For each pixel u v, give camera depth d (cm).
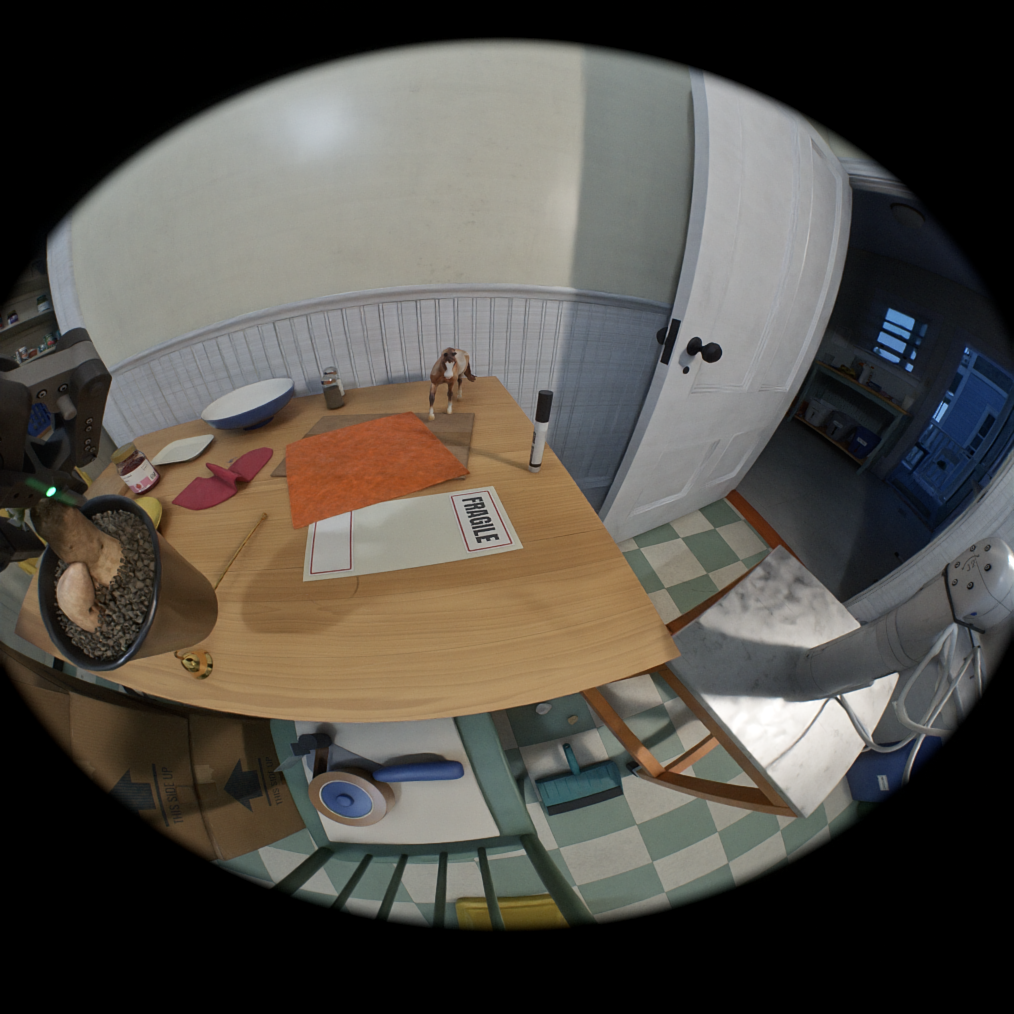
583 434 99.4
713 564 111.4
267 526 32.7
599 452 107.8
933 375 86.6
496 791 25.8
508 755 56.3
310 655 21.0
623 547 119.9
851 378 161.0
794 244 35.2
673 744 54.4
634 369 82.7
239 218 27.4
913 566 43.7
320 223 36.1
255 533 31.6
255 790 24.3
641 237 50.2
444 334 64.9
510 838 17.4
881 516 132.5
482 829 18.3
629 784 44.9
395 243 44.9
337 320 55.3
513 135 25.4
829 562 105.7
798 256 38.7
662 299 65.5
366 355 64.1
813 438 226.9
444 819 19.7
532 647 23.6
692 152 25.3
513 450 47.2
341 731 31.1
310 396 64.8
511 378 78.3
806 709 18.2
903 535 114.1
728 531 126.4
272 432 51.2
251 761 32.2
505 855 24.8
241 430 52.3
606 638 24.1
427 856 12.8
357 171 27.8
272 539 31.2
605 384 85.4
